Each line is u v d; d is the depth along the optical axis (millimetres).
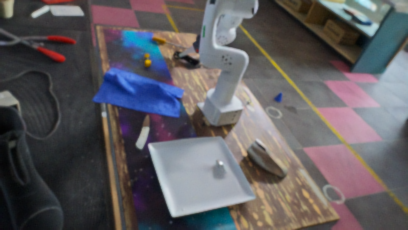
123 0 3917
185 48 1548
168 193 829
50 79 1111
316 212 931
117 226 1352
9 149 669
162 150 951
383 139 2862
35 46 1239
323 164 2349
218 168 952
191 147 994
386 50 3866
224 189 893
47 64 1187
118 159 898
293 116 2778
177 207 804
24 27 1356
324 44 4484
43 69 1156
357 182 2284
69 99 1062
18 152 684
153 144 949
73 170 841
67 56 1264
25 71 1110
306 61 3871
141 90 1187
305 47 4257
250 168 1008
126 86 1165
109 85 1163
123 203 790
